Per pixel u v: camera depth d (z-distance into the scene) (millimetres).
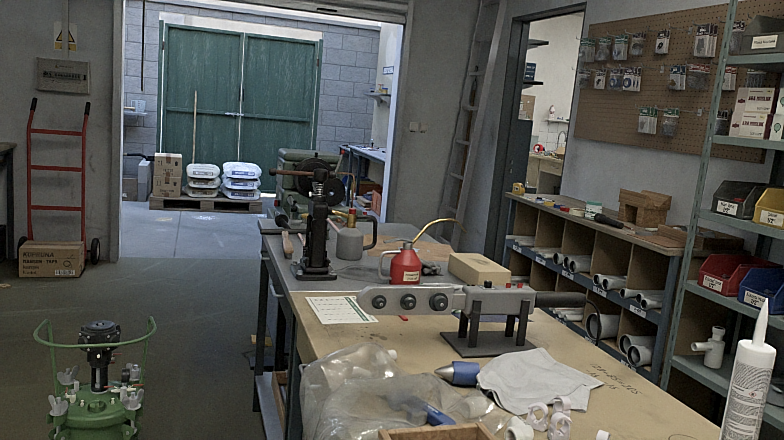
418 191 5450
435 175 5466
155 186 6833
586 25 3883
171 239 5639
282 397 2504
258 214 7149
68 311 3711
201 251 5329
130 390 2012
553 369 1335
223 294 4277
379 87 8324
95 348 1953
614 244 3161
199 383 2970
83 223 4490
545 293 1466
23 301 3802
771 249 2581
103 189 4728
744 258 2495
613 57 3580
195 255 5186
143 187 7221
